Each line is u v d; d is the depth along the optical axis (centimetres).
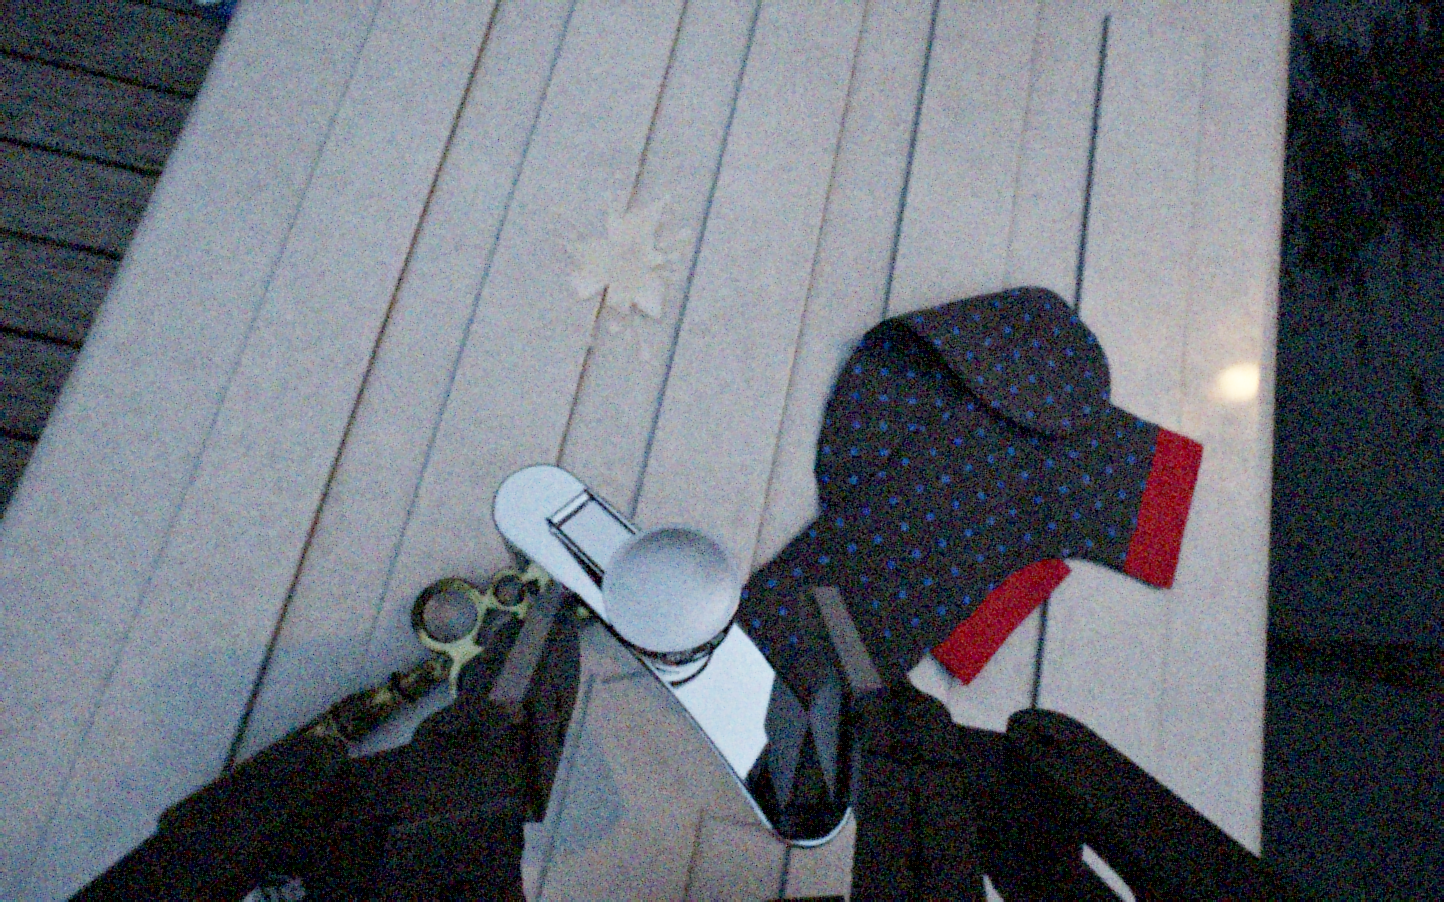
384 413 26.1
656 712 15.2
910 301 28.1
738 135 29.2
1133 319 28.5
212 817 7.1
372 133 28.2
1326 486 135.7
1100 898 8.4
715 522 25.7
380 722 22.8
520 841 6.6
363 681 23.7
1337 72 157.5
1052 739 8.3
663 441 26.2
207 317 26.4
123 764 22.8
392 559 25.0
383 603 24.4
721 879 23.4
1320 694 126.9
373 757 8.7
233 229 27.3
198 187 27.6
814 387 27.3
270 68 28.9
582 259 27.5
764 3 30.8
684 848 23.2
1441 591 132.6
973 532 25.7
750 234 28.3
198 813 7.1
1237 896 6.4
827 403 27.2
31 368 80.8
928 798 6.9
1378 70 158.3
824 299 28.2
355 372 26.0
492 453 25.7
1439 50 160.7
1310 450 137.2
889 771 7.9
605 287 27.5
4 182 85.5
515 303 27.0
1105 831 7.2
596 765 23.6
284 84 28.8
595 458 26.2
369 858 7.9
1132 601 26.0
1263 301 29.5
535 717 9.5
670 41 30.0
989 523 26.0
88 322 82.4
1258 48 32.3
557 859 22.9
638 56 29.8
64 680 23.5
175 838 6.8
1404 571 133.0
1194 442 27.4
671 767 23.8
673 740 16.0
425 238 27.7
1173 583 26.5
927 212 29.0
